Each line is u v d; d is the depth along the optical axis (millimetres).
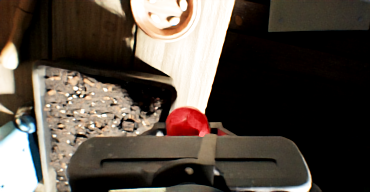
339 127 1332
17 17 344
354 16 1095
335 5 1086
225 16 337
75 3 350
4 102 431
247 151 220
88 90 350
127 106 363
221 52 1233
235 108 1348
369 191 1475
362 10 1081
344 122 1318
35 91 350
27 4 339
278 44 1191
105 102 364
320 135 1362
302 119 1335
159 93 349
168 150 222
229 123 1387
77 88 353
